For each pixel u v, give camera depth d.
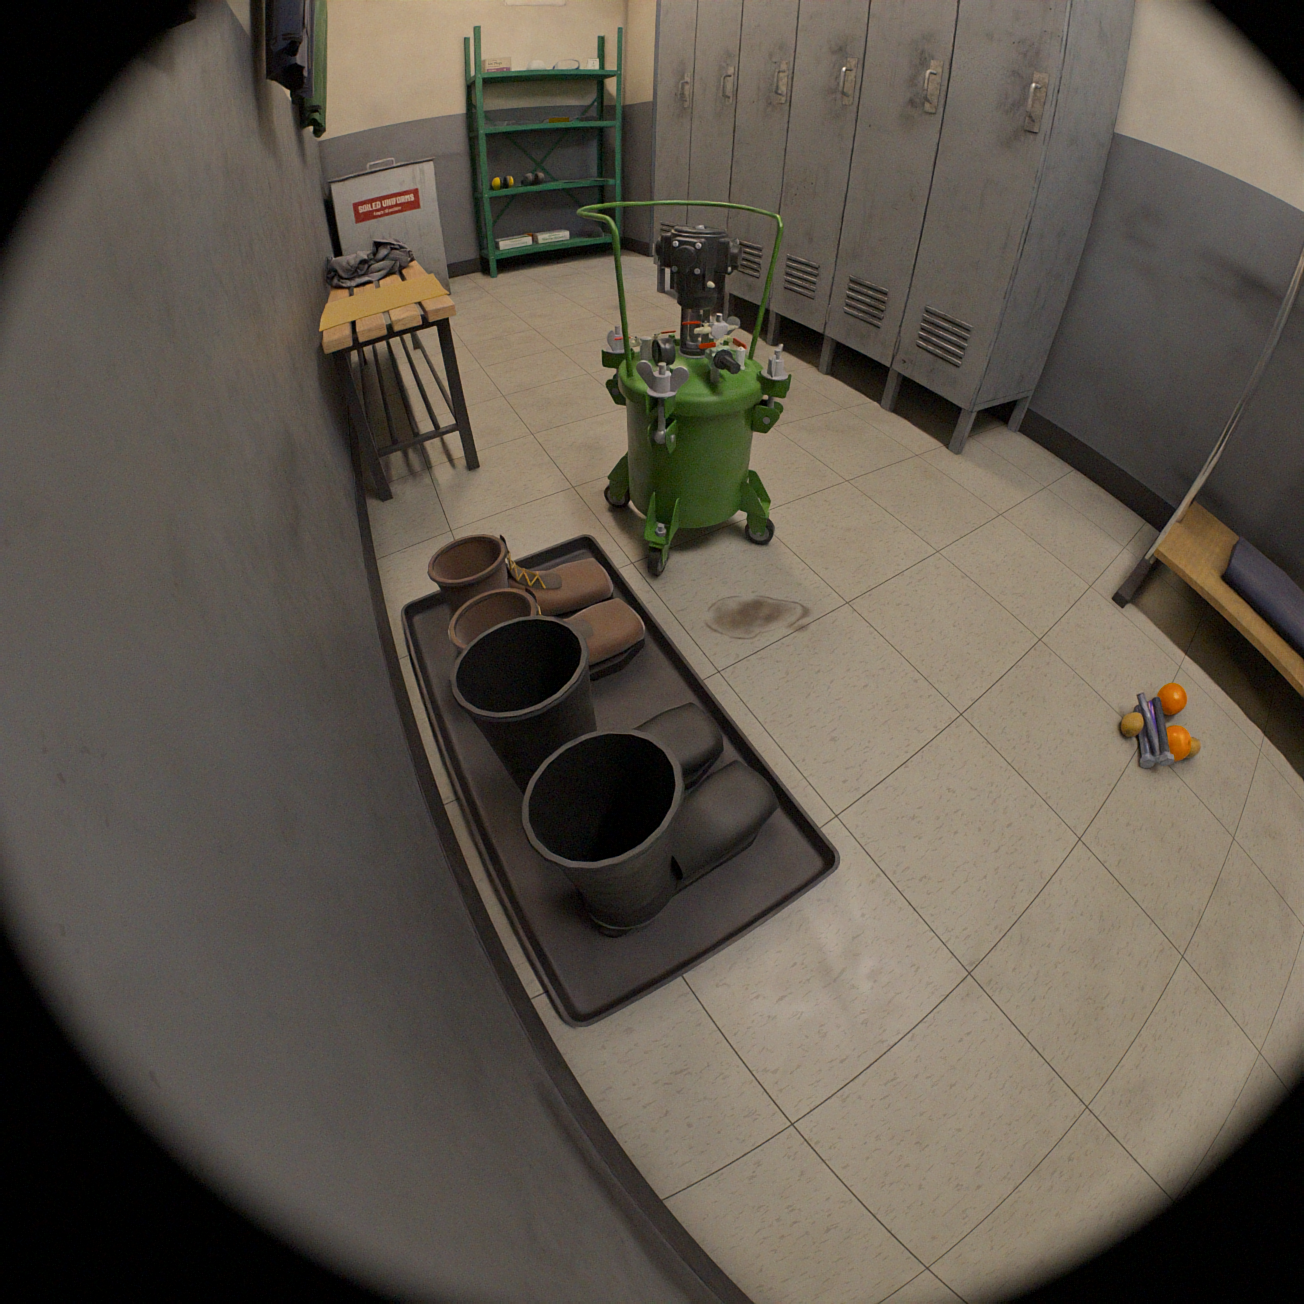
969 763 0.763
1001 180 0.915
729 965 0.557
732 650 0.910
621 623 0.837
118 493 0.153
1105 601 1.043
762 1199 0.338
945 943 0.567
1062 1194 0.274
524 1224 0.145
